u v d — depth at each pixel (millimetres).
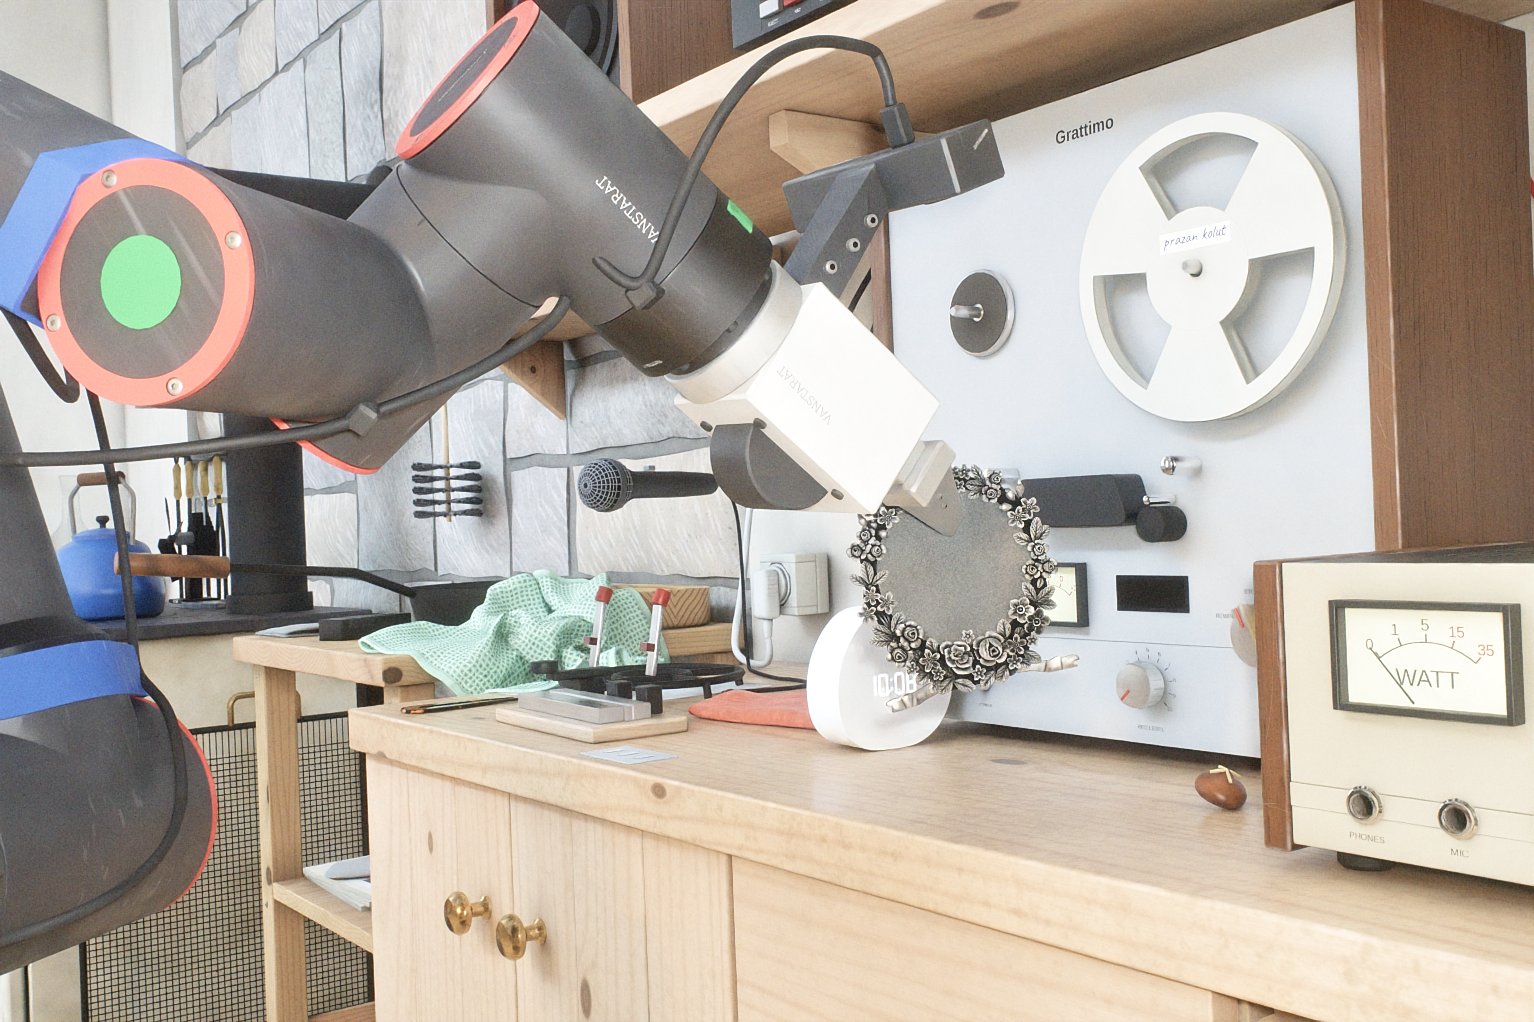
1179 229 880
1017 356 1016
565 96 559
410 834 1318
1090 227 935
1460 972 526
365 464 616
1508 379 857
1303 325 816
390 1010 1367
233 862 2189
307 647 1644
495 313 590
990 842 731
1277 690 655
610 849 1033
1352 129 811
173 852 727
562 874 1091
